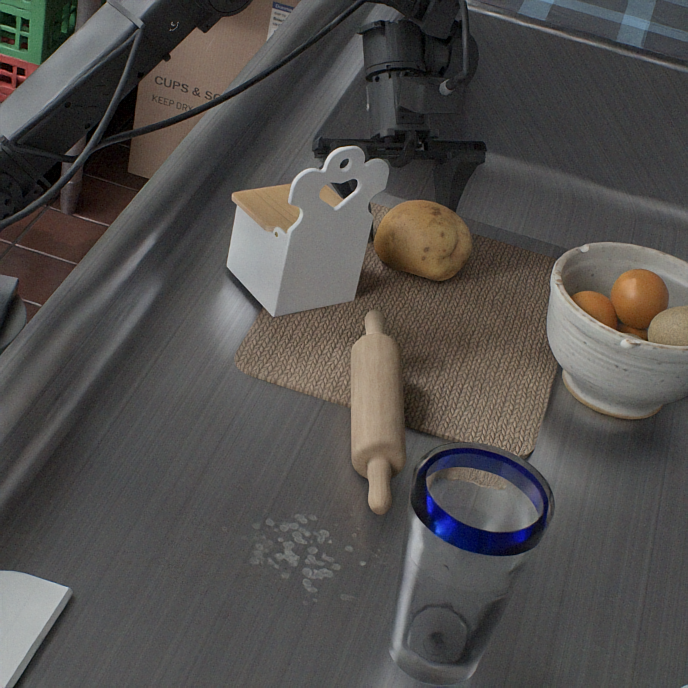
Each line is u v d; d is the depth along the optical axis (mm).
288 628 1048
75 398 1200
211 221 1454
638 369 1254
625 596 1139
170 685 988
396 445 1170
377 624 1067
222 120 1483
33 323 1166
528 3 2055
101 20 1256
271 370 1276
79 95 1242
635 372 1257
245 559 1095
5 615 999
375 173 1304
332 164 1270
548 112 2060
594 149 2070
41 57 2866
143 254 1293
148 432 1189
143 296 1322
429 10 1410
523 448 1254
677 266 1359
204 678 998
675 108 2011
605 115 2041
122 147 3309
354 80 1766
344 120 1759
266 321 1332
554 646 1082
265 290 1340
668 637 1112
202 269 1387
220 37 3010
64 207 3043
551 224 2029
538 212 2048
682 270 1357
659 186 2073
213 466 1170
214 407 1229
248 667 1013
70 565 1058
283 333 1323
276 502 1151
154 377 1246
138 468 1152
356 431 1188
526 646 1077
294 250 1304
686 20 2113
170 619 1035
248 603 1060
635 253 1365
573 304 1264
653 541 1196
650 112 2022
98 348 1241
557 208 2065
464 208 2021
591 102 2037
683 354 1242
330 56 1799
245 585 1074
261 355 1291
